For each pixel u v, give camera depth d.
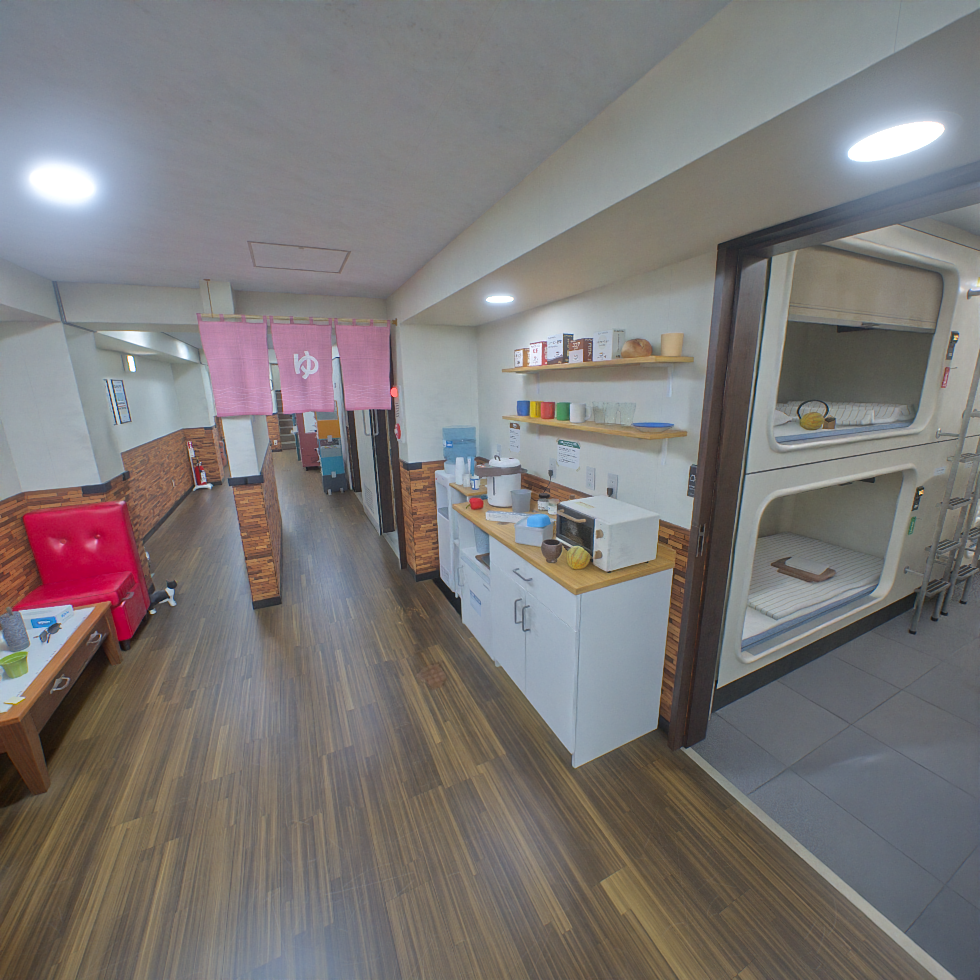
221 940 1.221
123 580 2.647
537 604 1.847
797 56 0.660
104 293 2.573
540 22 0.779
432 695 2.215
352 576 3.631
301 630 2.833
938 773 1.688
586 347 1.941
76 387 2.610
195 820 1.577
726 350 1.445
